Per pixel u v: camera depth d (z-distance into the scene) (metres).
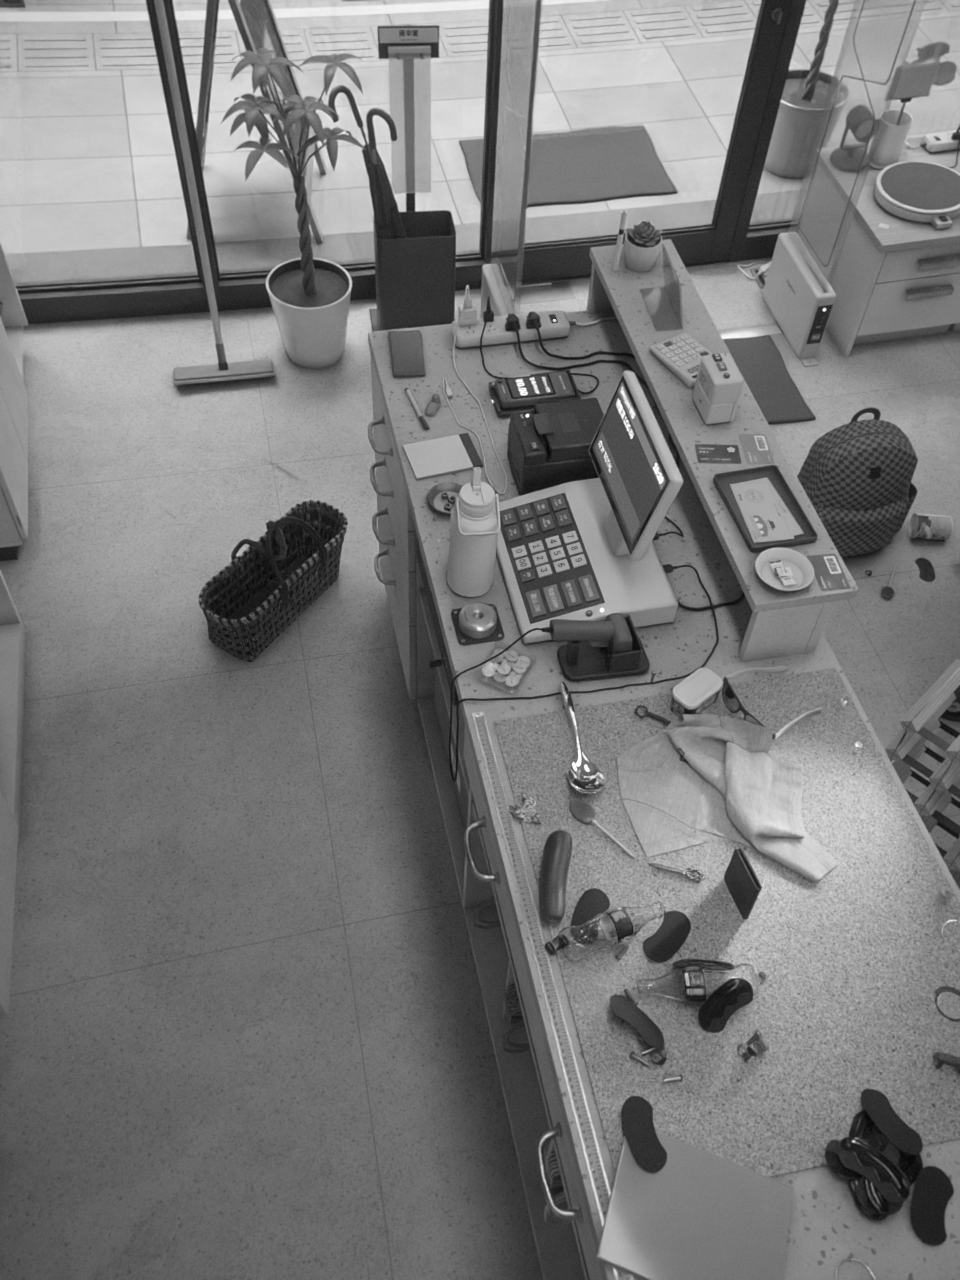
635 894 1.959
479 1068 2.677
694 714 2.160
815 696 2.232
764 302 4.510
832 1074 1.801
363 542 3.649
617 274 2.754
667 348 2.572
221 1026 2.709
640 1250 1.637
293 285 4.046
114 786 3.075
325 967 2.801
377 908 2.897
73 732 3.171
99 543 3.591
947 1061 1.801
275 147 3.526
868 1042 1.834
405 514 2.669
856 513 3.536
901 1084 1.800
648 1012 1.840
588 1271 1.768
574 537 2.374
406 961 2.818
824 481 3.486
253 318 4.301
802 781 2.113
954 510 3.858
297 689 3.290
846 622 3.542
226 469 3.816
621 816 2.049
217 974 2.781
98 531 3.621
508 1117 2.618
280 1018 2.725
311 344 4.047
